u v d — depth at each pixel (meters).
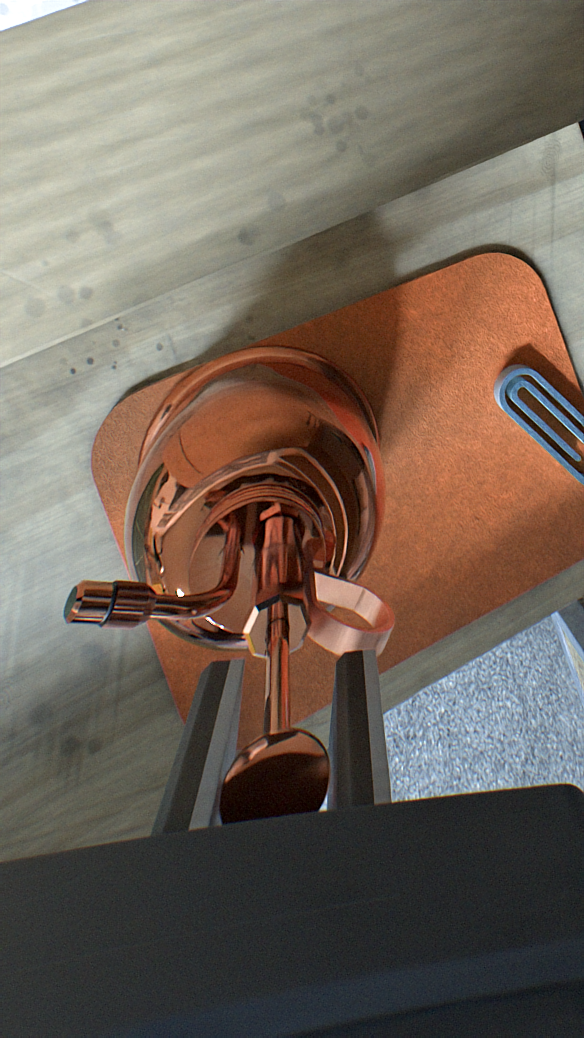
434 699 1.227
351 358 0.313
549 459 0.336
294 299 0.311
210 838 0.105
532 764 1.270
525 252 0.341
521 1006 0.091
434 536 0.319
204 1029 0.085
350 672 0.162
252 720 0.295
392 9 0.166
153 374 0.294
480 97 0.171
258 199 0.156
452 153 0.169
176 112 0.152
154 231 0.150
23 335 0.143
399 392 0.318
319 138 0.160
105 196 0.148
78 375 0.286
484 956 0.093
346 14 0.163
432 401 0.322
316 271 0.314
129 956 0.091
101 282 0.147
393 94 0.166
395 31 0.166
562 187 0.348
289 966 0.091
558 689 1.289
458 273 0.328
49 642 0.280
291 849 0.104
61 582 0.282
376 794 0.127
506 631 0.330
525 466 0.332
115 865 0.101
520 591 0.329
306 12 0.161
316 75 0.161
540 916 0.098
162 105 0.152
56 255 0.145
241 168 0.156
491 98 0.172
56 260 0.145
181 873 0.100
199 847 0.104
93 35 0.149
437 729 1.227
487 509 0.326
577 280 0.348
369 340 0.315
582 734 1.298
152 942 0.092
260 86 0.157
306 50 0.161
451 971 0.092
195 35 0.154
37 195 0.144
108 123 0.149
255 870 0.101
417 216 0.327
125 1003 0.087
